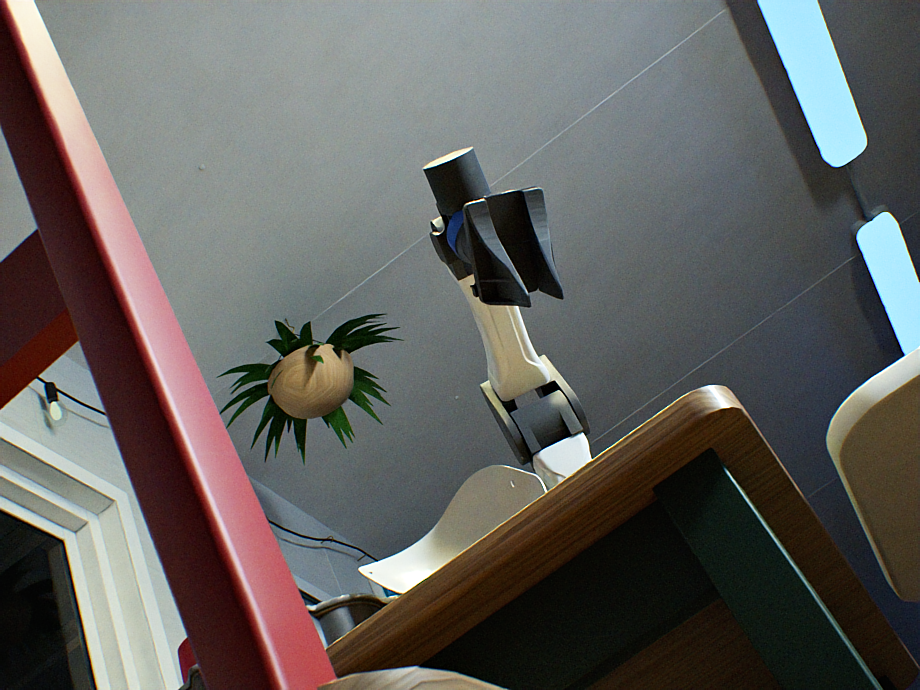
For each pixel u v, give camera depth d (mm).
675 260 3534
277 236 2899
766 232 3611
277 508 3472
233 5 2455
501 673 875
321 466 3535
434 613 870
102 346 411
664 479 869
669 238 3458
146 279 437
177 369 407
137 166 2619
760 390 4178
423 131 2858
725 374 4029
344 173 2850
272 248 2917
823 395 4362
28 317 443
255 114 2647
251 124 2660
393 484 3727
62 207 448
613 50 2918
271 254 2929
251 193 2785
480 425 3698
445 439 3677
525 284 1222
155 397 390
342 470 3585
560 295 1149
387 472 3675
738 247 3607
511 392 1463
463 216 1278
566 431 1435
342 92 2697
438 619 878
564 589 883
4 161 2489
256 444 3362
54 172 458
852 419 960
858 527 5202
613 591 865
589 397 3820
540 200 1199
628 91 3024
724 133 3258
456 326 3358
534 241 1193
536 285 1225
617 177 3212
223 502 370
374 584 3734
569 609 874
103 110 2499
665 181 3294
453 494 3885
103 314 416
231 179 2737
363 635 885
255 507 383
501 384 1458
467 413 3635
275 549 375
